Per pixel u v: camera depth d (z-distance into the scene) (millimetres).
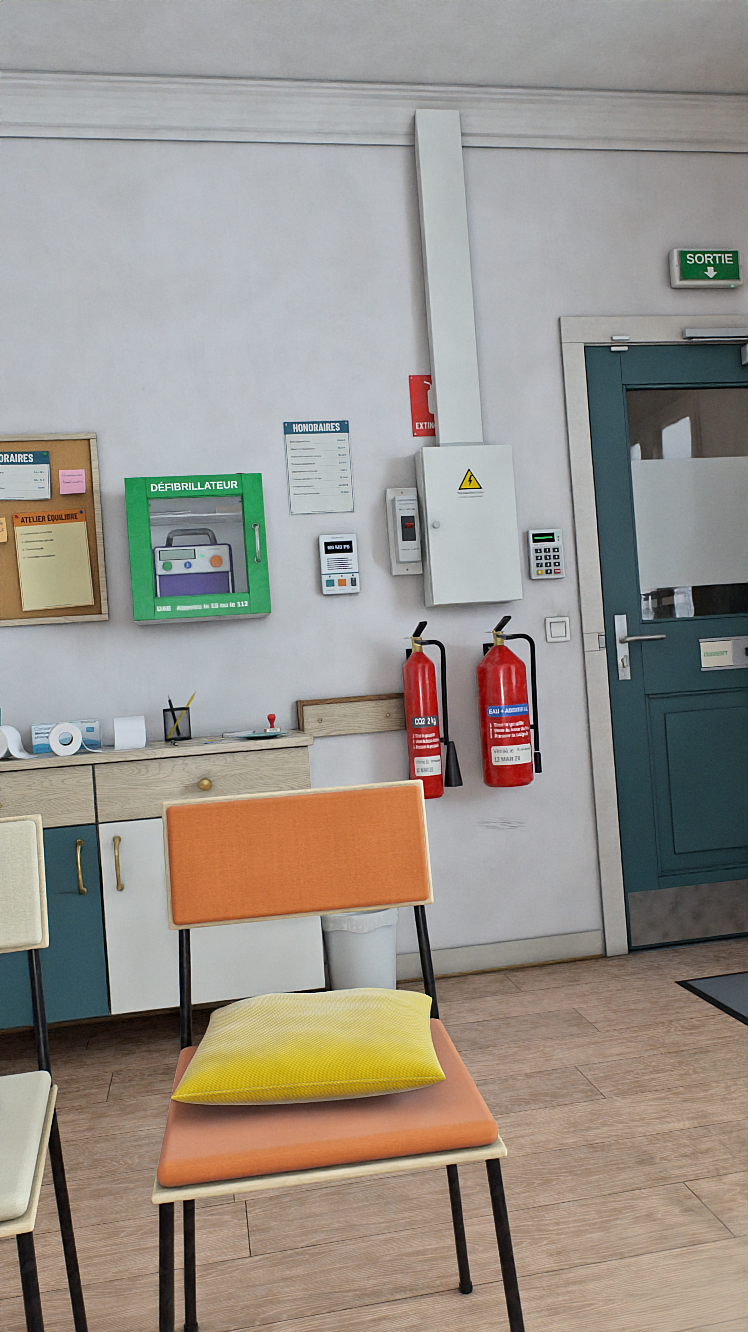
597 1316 1537
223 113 3150
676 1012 2788
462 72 3127
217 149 3179
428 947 1599
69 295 3090
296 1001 1446
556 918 3324
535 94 3250
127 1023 3020
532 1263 1683
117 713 3091
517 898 3302
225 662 3151
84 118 3083
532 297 3352
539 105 3294
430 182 3245
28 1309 1118
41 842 1529
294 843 1578
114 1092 2514
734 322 3464
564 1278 1636
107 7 2711
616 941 3345
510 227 3344
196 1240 1824
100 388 3101
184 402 3145
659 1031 2659
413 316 3280
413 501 3187
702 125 3434
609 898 3343
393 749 3240
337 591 3192
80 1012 2658
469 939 3271
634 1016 2780
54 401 3076
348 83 3130
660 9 2888
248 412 3179
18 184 3070
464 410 3250
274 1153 1173
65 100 3052
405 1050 1284
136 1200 1980
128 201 3127
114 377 3109
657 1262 1661
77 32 2806
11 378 3055
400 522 3179
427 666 3130
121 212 3123
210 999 2718
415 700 3125
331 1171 1175
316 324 3223
